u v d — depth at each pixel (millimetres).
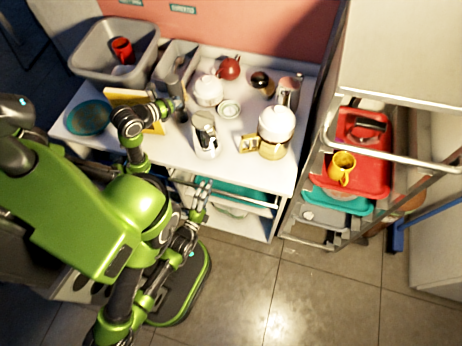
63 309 1685
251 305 1656
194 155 1094
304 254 1779
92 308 1682
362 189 1088
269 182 1028
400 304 1628
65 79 2587
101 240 495
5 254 497
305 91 1223
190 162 1080
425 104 606
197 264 1526
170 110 877
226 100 1187
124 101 990
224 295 1686
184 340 1586
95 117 1185
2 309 1698
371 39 726
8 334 1634
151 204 564
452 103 620
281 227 1559
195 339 1586
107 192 567
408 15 764
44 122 1561
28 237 528
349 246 1791
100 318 721
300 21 1076
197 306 1664
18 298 1724
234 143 1113
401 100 615
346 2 906
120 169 1025
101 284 813
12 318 1673
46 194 542
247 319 1623
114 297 705
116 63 1347
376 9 781
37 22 3002
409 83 652
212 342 1576
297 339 1567
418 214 1758
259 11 1089
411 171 937
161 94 1248
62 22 1449
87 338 732
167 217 614
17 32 2936
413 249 1717
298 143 1101
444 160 762
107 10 1294
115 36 1332
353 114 1248
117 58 1362
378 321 1592
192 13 1178
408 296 1645
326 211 1489
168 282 1489
